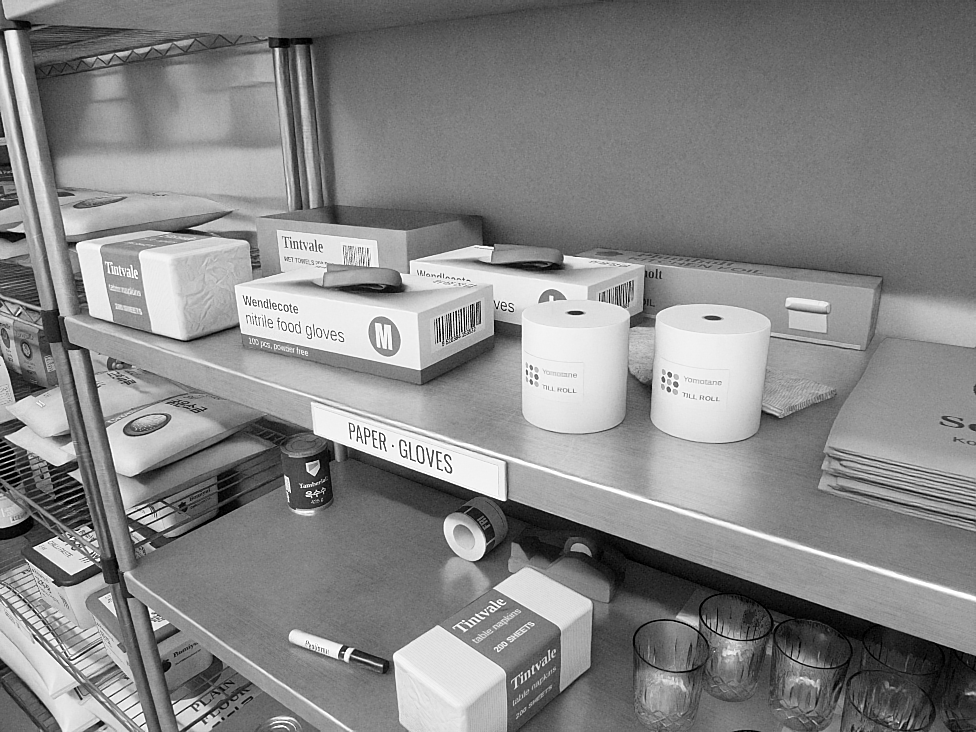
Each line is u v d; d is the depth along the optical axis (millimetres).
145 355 761
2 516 1726
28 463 2049
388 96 1052
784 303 707
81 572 1400
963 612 334
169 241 803
